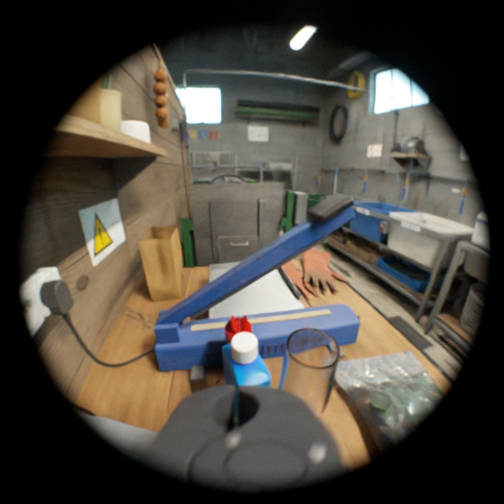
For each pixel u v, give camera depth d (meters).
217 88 3.765
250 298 0.533
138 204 0.768
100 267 0.480
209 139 4.042
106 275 0.507
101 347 0.448
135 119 0.727
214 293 0.378
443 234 1.481
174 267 0.591
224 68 3.562
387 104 2.672
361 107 3.096
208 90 3.764
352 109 3.324
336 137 3.802
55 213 0.326
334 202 0.353
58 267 0.331
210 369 0.408
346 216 0.365
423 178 2.230
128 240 0.662
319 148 4.492
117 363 0.376
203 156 4.057
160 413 0.318
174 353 0.384
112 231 0.547
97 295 0.456
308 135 4.342
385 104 2.709
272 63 3.656
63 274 0.343
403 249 1.941
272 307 0.499
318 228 0.365
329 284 0.725
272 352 0.425
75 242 0.386
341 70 3.192
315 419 0.075
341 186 3.950
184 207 1.970
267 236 1.542
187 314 0.385
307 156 4.518
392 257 2.365
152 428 0.293
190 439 0.062
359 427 0.295
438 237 1.520
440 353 1.404
